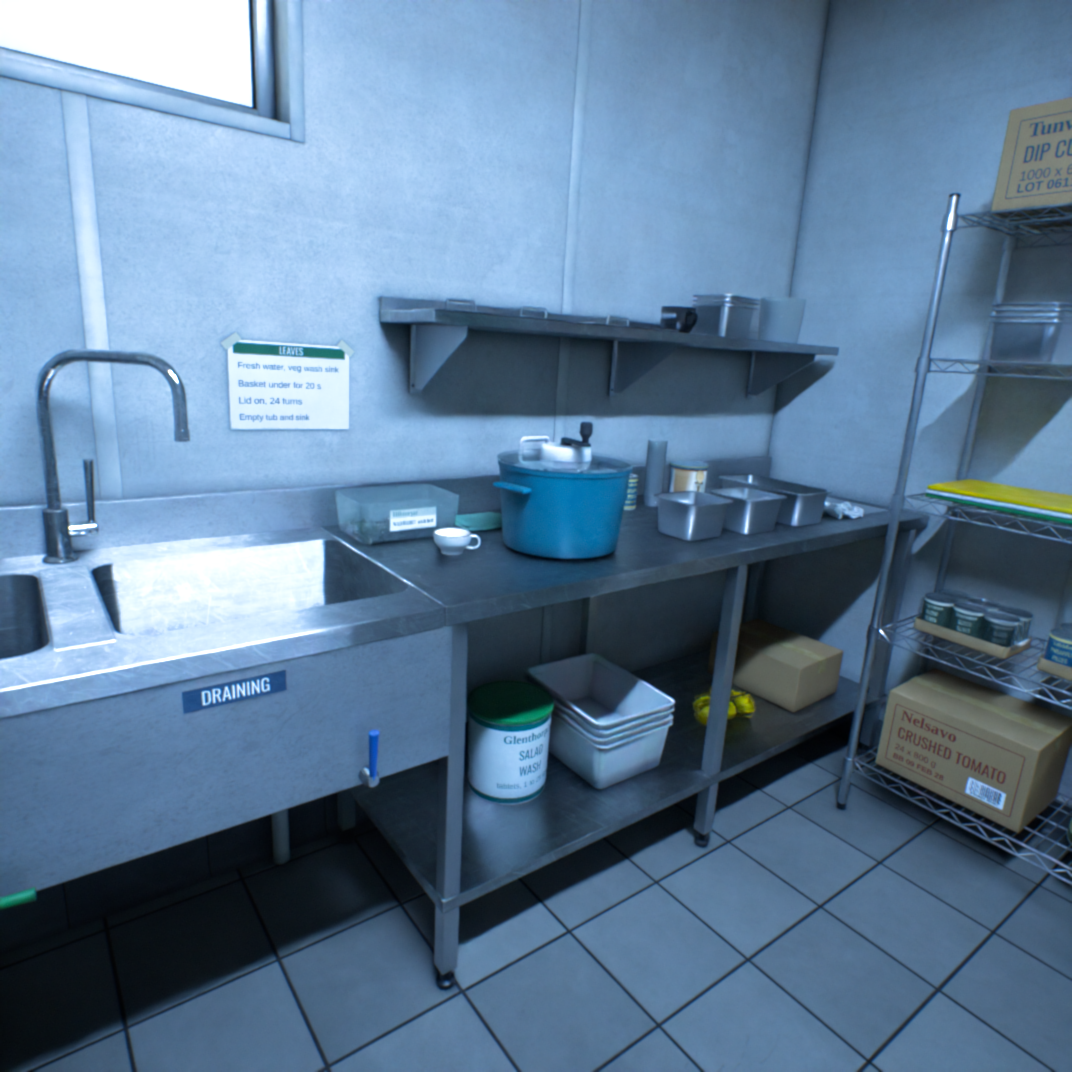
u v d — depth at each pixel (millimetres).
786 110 2460
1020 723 1975
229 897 1758
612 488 1580
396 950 1635
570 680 2193
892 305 2402
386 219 1716
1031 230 1932
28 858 966
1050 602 2123
